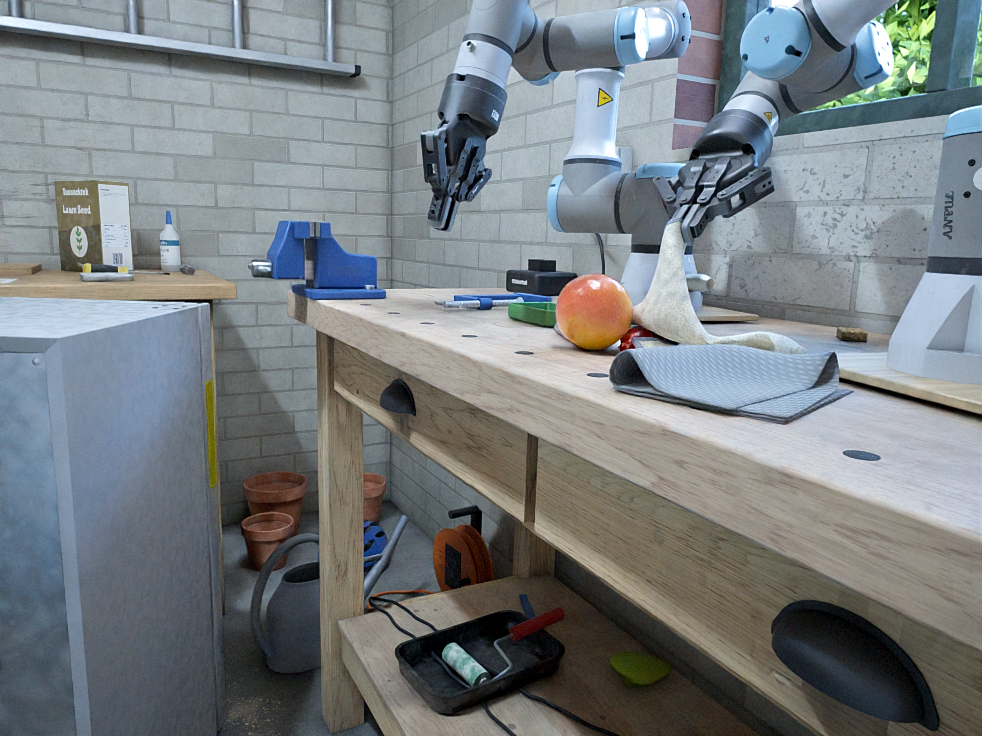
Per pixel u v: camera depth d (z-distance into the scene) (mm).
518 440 728
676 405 500
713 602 501
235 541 2324
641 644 1356
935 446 416
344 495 1370
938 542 305
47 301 1257
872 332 961
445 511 2264
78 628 936
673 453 445
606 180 1064
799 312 1067
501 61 834
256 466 2459
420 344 793
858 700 378
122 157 2113
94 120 2065
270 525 2212
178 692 1232
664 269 685
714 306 1215
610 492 597
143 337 1071
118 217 1911
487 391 659
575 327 705
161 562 1153
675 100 1268
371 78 2410
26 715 961
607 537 605
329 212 2423
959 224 554
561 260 1610
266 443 2461
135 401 1053
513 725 1121
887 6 639
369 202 2481
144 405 1080
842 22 651
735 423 455
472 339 785
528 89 1688
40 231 2051
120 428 1014
